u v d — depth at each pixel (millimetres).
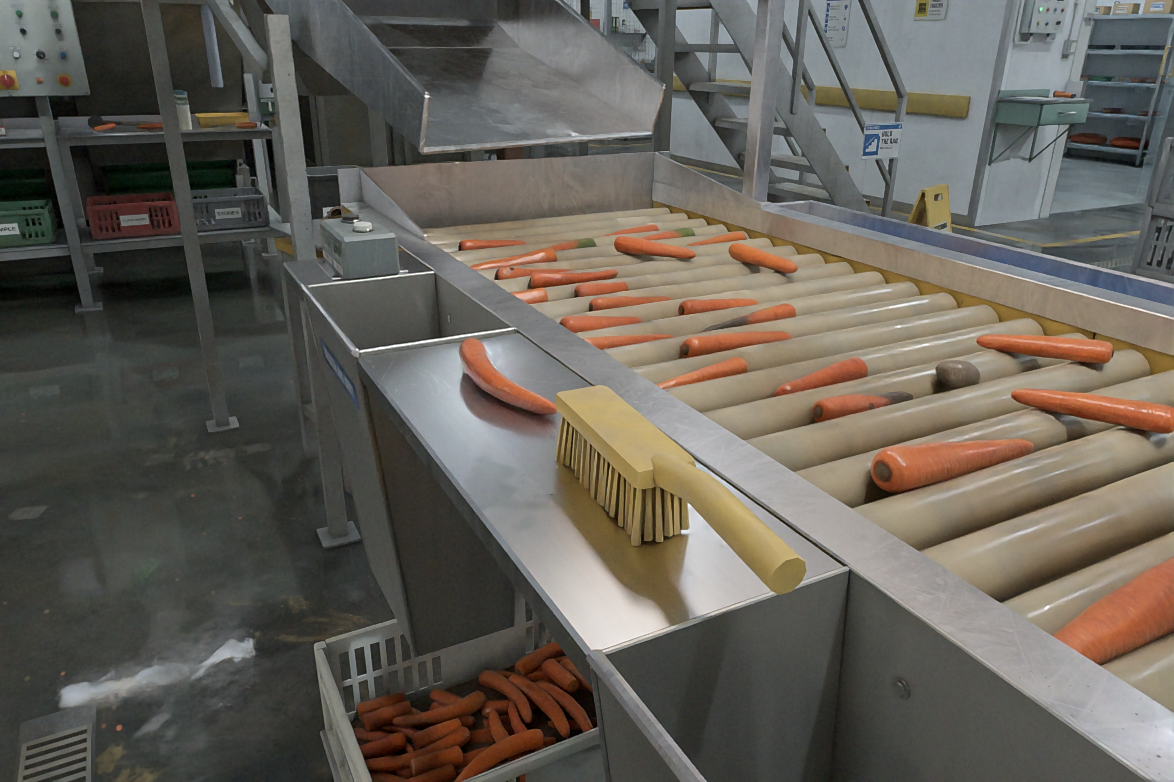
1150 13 9350
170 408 3110
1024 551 675
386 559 1128
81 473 2640
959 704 480
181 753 1612
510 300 1104
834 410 916
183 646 1895
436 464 691
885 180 4971
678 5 4268
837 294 1341
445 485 677
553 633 515
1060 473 801
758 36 1666
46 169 5084
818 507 618
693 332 1205
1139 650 563
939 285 1371
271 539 2304
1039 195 6653
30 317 4097
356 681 1469
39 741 1635
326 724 1463
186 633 1937
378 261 1198
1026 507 777
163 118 2540
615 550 567
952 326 1236
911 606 510
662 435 594
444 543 1072
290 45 1824
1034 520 706
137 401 3167
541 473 667
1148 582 594
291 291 2532
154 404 3143
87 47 4261
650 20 4736
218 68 4324
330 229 1229
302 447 2825
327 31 1738
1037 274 1260
